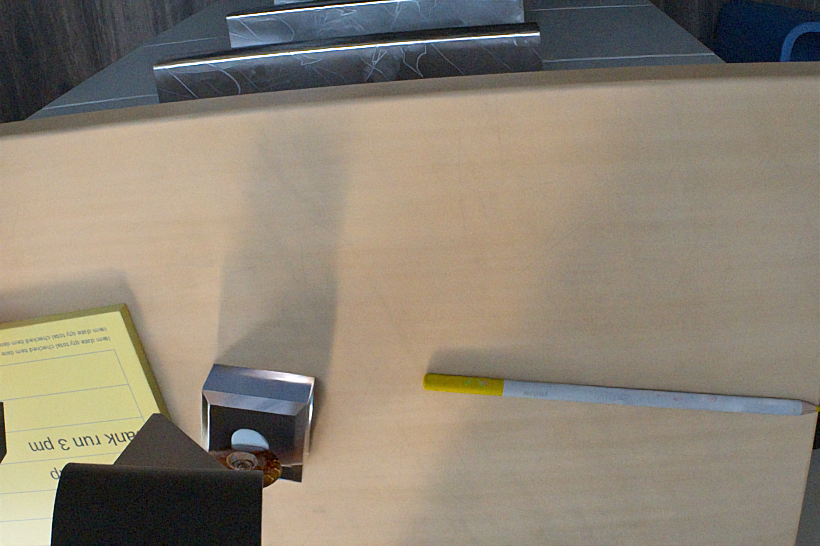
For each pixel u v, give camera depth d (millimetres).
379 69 476
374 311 443
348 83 481
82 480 84
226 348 457
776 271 423
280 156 409
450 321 444
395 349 452
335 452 483
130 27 1111
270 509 504
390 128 401
